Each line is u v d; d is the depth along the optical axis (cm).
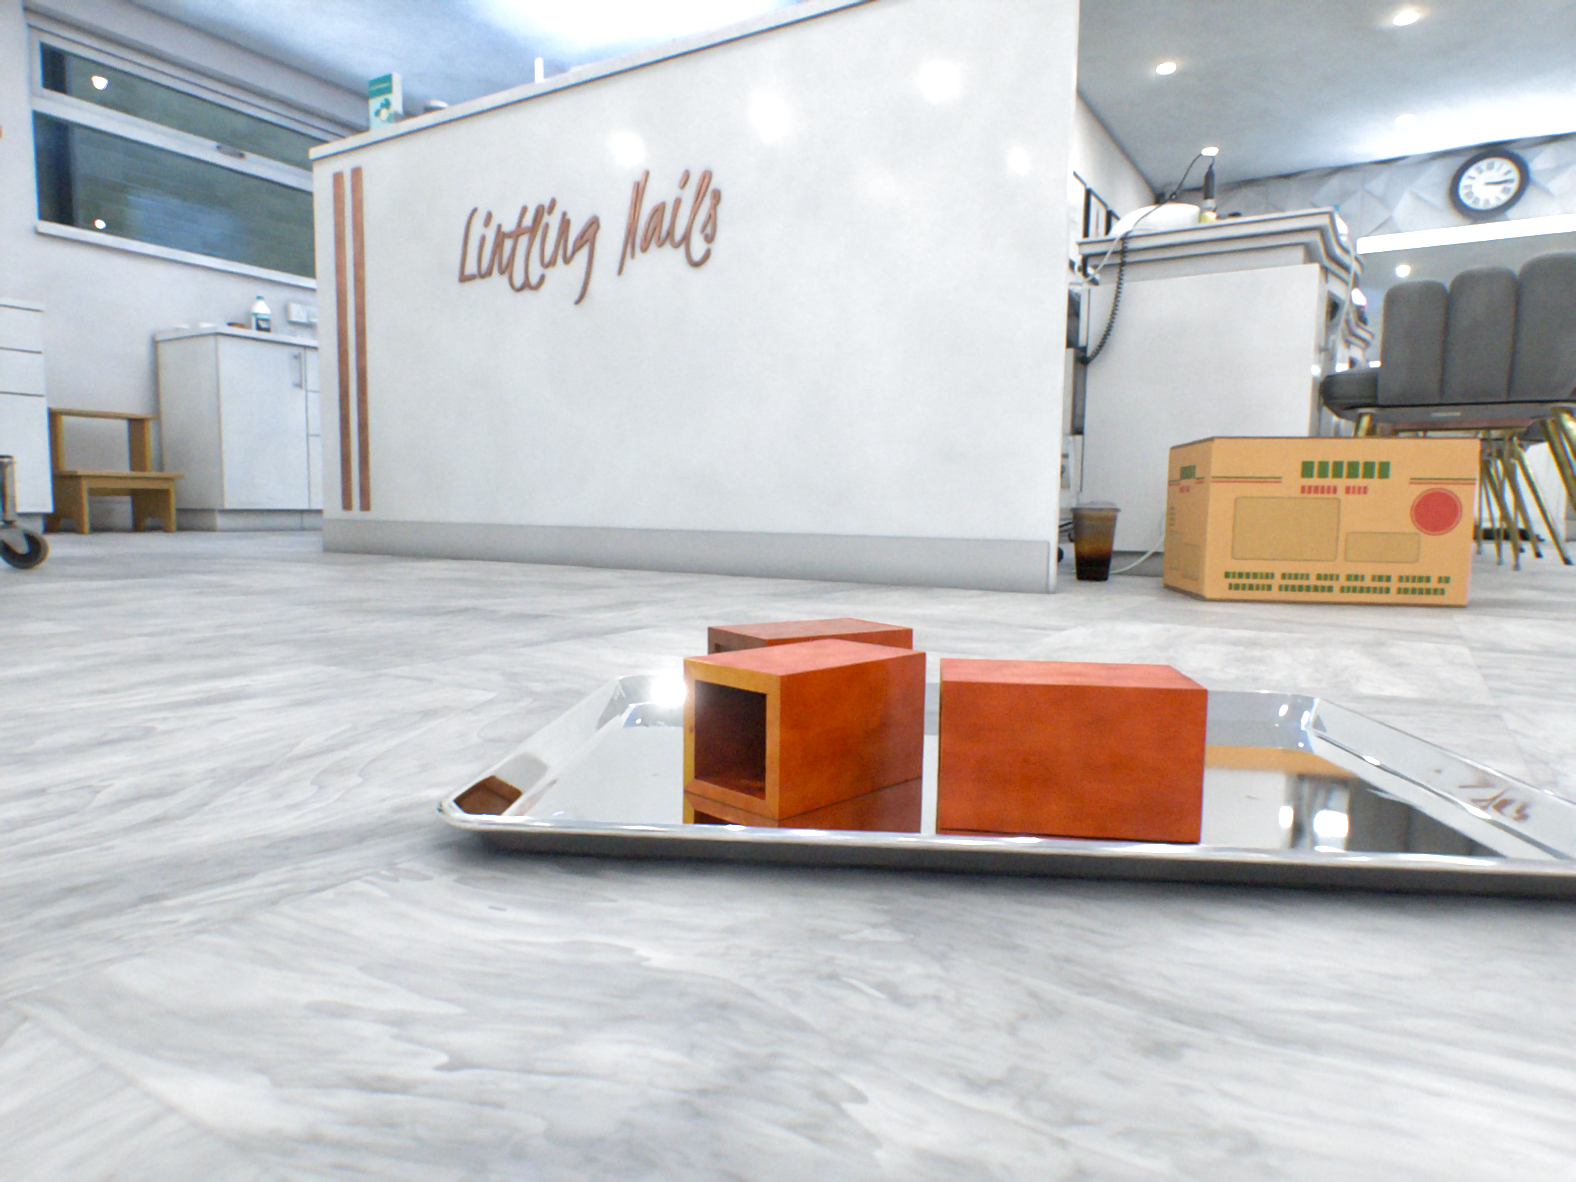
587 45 469.9
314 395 463.2
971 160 177.9
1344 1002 30.6
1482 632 126.5
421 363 259.9
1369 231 616.3
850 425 194.6
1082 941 34.6
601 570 220.8
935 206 182.1
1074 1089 25.8
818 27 192.0
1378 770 57.8
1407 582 159.5
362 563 234.3
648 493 222.8
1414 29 444.0
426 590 166.2
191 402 438.9
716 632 63.6
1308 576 161.7
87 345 428.7
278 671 86.6
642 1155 23.0
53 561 227.1
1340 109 533.2
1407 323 208.1
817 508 199.9
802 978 31.7
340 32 460.1
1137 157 609.9
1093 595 173.3
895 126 185.1
